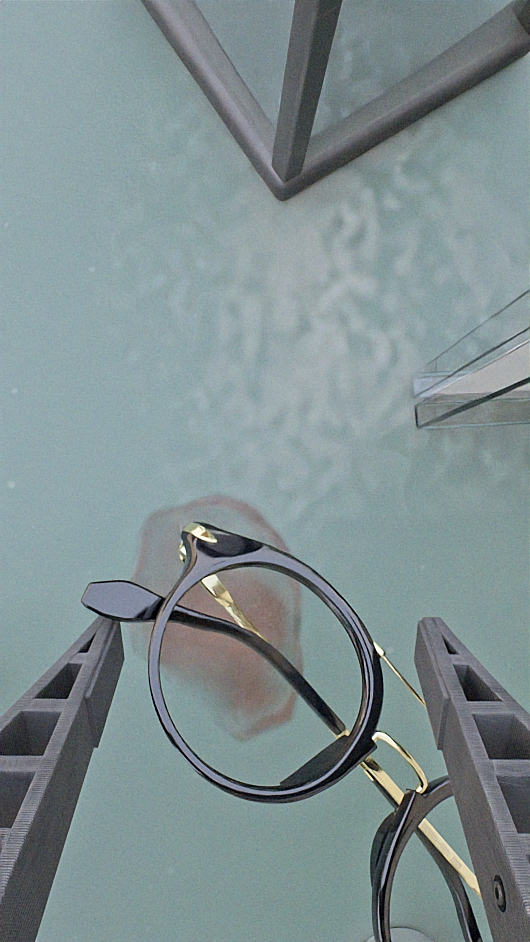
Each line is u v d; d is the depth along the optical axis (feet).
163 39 0.827
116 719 0.748
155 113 0.817
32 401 0.774
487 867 0.318
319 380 0.802
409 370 0.811
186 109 0.821
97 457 0.773
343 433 0.798
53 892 0.726
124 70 0.819
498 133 0.849
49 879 0.333
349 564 0.784
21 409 0.772
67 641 0.752
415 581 0.788
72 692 0.394
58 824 0.347
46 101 0.808
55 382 0.778
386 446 0.800
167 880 0.736
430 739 0.772
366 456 0.797
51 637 0.751
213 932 0.735
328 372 0.803
